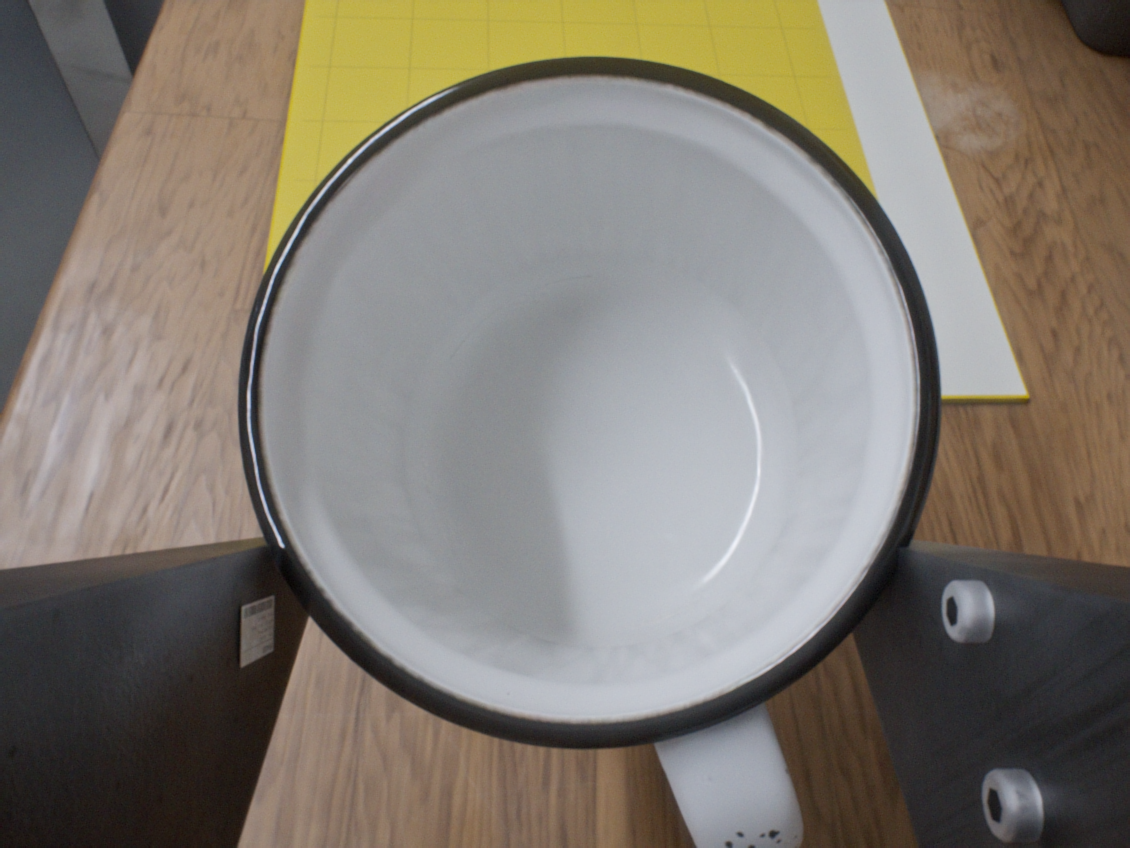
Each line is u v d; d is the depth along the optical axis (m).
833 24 0.394
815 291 0.146
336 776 0.230
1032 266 0.333
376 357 0.165
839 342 0.143
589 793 0.232
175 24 0.373
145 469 0.271
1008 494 0.284
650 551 0.192
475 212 0.158
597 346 0.199
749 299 0.179
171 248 0.313
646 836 0.228
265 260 0.313
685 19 0.389
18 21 0.890
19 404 0.279
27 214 1.033
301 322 0.134
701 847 0.127
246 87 0.356
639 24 0.386
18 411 0.278
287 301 0.131
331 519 0.133
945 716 0.103
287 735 0.235
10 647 0.067
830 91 0.371
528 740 0.118
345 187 0.132
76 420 0.277
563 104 0.136
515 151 0.143
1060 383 0.307
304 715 0.238
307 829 0.224
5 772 0.066
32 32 0.905
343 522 0.138
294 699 0.239
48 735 0.072
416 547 0.176
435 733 0.237
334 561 0.129
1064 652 0.078
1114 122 0.377
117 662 0.083
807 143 0.127
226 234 0.318
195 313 0.300
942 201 0.343
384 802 0.228
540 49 0.373
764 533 0.188
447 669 0.125
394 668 0.120
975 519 0.279
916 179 0.348
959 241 0.333
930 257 0.328
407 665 0.121
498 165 0.146
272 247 0.312
